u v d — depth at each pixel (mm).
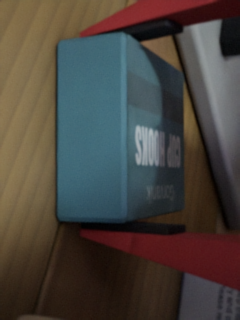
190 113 282
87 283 163
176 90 180
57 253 146
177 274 254
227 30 290
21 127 129
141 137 146
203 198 306
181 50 256
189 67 262
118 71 137
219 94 287
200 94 274
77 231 157
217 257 119
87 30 151
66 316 149
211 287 250
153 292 220
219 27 292
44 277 142
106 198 137
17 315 126
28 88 133
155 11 134
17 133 128
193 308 248
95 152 139
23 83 131
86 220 140
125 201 136
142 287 208
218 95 284
